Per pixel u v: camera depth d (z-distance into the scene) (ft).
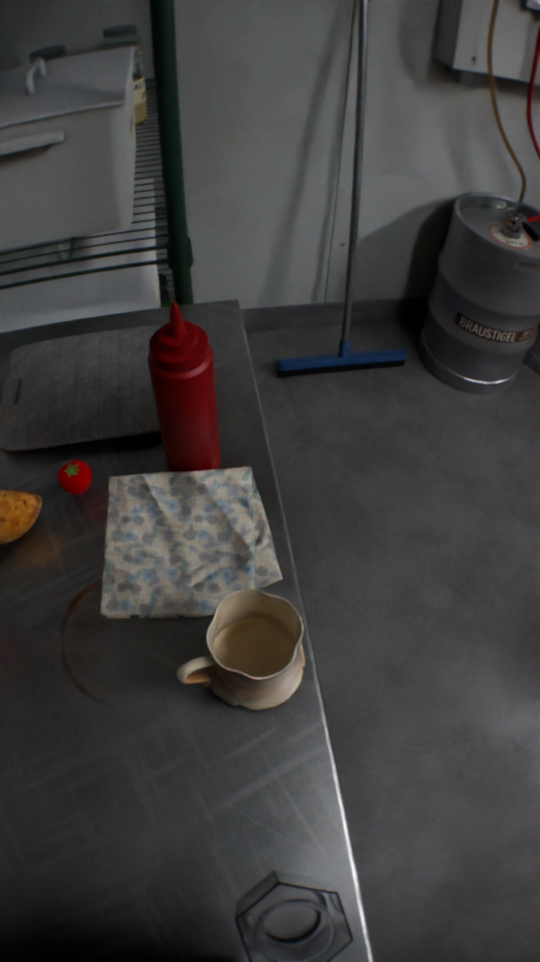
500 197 5.237
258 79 4.127
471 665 4.346
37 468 1.909
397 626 4.575
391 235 5.761
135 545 1.729
